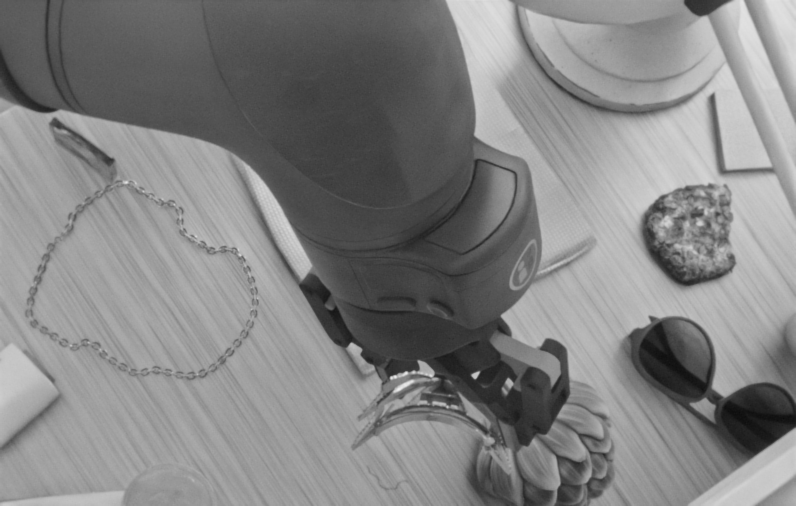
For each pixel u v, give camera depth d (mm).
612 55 1130
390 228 617
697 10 648
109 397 1077
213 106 571
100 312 1087
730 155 1161
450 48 578
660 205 1139
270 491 1081
